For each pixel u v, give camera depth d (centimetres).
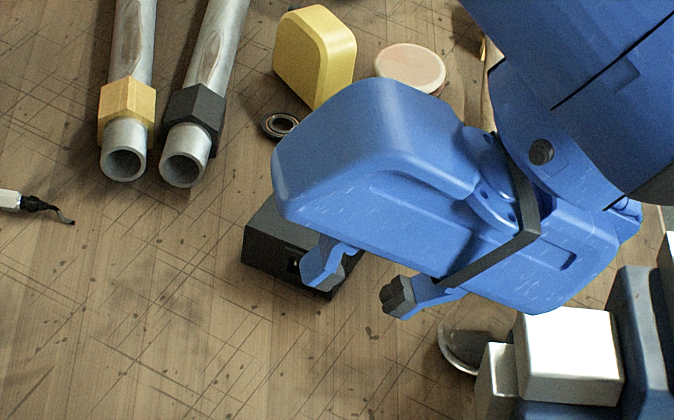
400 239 73.6
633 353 83.6
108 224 104.4
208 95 110.6
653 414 81.8
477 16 58.9
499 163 74.2
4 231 102.5
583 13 55.3
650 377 81.6
